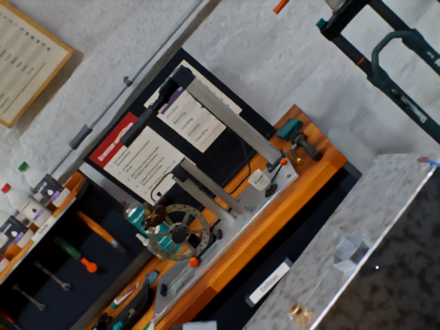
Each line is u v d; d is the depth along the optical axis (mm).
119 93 2067
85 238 2150
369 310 1051
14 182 2176
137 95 2144
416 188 1073
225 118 1739
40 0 1913
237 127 1745
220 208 1708
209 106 1730
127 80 2054
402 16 2174
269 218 1546
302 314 1048
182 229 1698
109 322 2075
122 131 2056
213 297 1565
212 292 1561
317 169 1514
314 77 2222
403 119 2274
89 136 2183
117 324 1907
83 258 2124
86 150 2198
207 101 1726
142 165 2105
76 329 2434
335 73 2220
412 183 1097
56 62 1990
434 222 1077
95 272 2181
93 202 2119
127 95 2139
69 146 2110
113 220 2136
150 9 2027
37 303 2171
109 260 2171
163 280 1883
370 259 1049
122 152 2080
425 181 1072
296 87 2229
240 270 1582
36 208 2008
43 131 2121
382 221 1089
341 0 1652
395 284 1061
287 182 1590
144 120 1745
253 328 1202
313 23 2151
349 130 2283
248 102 2230
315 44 2178
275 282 1550
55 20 1959
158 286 1881
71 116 2124
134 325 1843
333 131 2281
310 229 1560
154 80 2014
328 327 1035
